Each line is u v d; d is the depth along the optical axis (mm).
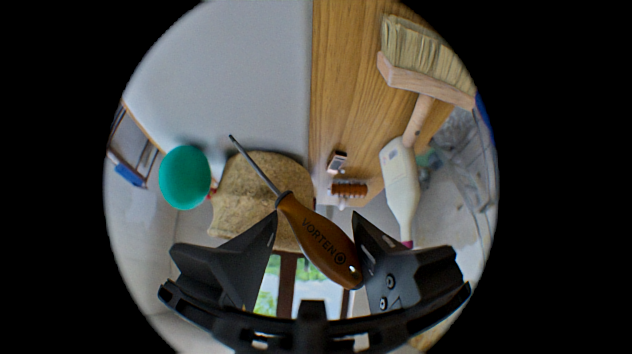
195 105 258
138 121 259
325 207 1933
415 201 249
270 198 322
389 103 227
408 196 252
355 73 192
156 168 1433
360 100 237
